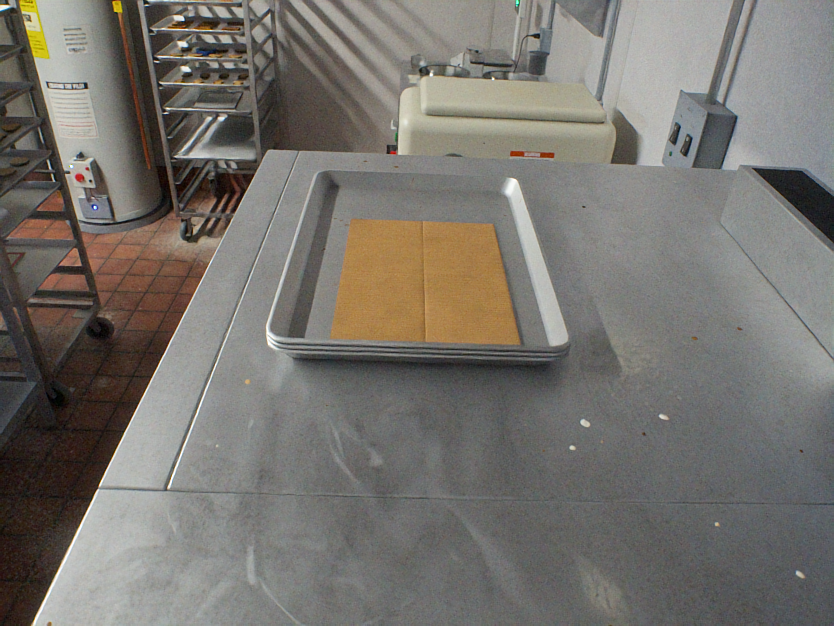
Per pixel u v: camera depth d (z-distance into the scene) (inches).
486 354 26.73
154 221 152.44
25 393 88.70
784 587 19.55
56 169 96.93
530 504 21.85
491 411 25.53
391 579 19.31
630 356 28.83
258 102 133.56
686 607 18.91
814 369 28.62
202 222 153.31
